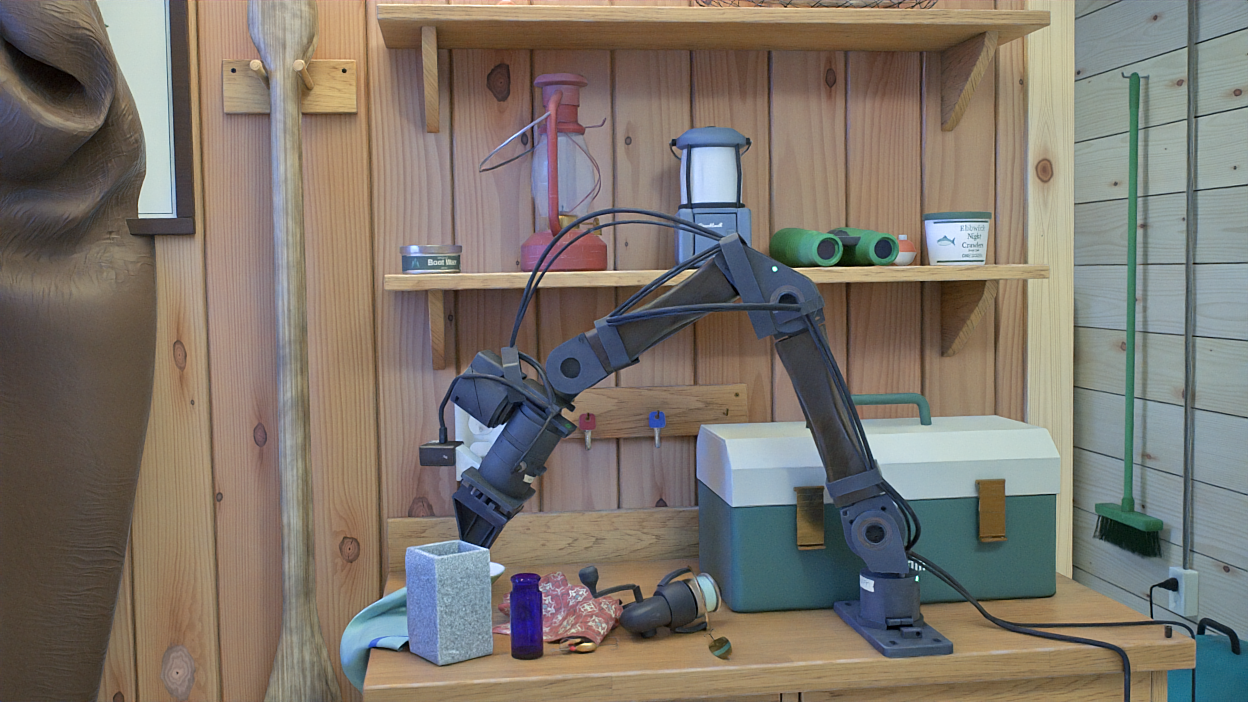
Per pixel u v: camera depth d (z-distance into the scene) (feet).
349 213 5.638
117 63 5.389
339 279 5.649
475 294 5.727
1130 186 11.364
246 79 5.496
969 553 4.978
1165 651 4.430
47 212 5.152
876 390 5.986
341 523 5.711
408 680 4.147
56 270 5.226
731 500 4.854
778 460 4.888
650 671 4.209
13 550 5.214
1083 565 12.744
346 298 5.657
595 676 4.184
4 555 5.208
